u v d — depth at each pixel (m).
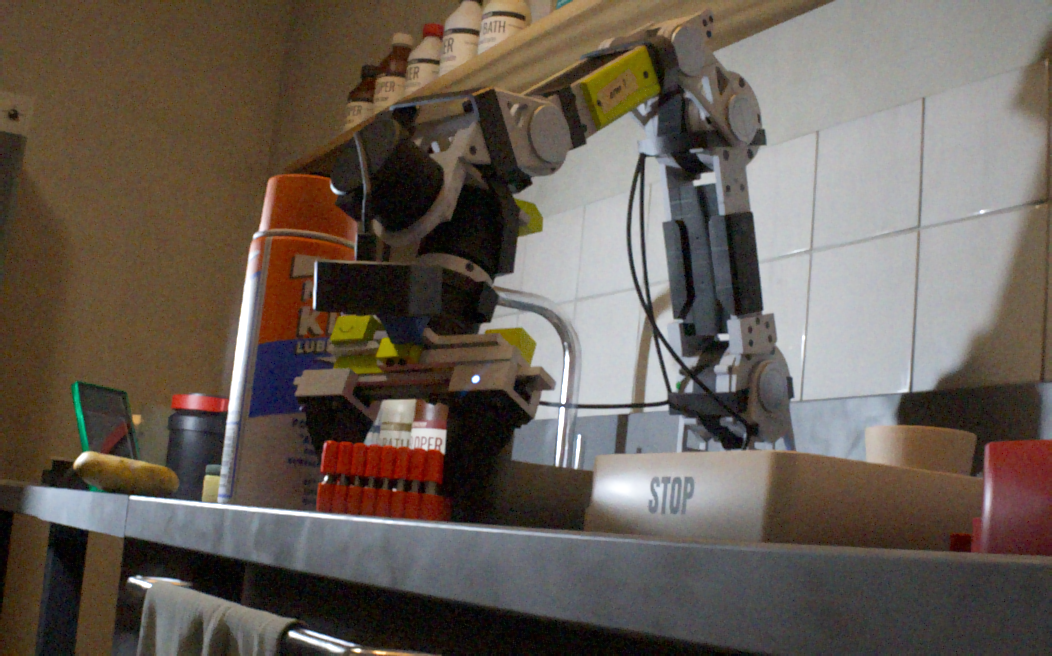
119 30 3.000
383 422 1.906
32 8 2.912
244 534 0.846
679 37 1.101
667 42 1.091
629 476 0.743
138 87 3.009
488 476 0.892
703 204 1.163
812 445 1.308
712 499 0.675
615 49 1.106
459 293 0.934
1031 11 1.172
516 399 0.871
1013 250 1.144
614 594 0.478
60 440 2.855
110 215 2.953
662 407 1.572
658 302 1.617
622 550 0.478
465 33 1.991
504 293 1.562
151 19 3.037
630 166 1.734
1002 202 1.163
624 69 1.059
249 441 0.990
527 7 1.905
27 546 2.799
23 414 2.824
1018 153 1.155
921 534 0.669
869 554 0.372
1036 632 0.315
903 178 1.281
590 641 1.315
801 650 0.388
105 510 1.208
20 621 2.774
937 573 0.347
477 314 0.938
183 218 3.030
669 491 0.708
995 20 1.210
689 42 1.110
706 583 0.433
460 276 0.936
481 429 0.864
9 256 2.842
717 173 1.149
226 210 3.079
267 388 0.994
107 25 2.988
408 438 1.879
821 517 0.640
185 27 3.073
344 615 1.202
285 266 1.009
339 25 2.854
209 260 3.049
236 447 0.996
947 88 1.254
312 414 0.944
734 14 1.490
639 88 1.071
